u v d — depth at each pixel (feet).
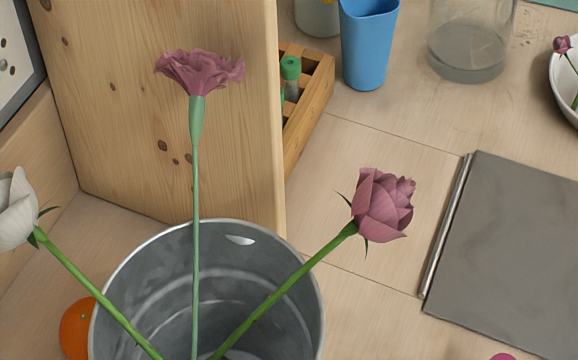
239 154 2.181
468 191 2.606
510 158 2.709
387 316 2.336
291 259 1.886
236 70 1.843
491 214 2.543
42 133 2.398
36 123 2.358
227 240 1.967
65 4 2.106
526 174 2.644
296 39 3.133
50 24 2.186
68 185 2.600
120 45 2.113
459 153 2.730
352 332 2.306
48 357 2.284
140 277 1.924
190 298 2.059
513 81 2.946
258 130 2.085
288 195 2.635
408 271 2.432
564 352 2.230
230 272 2.031
